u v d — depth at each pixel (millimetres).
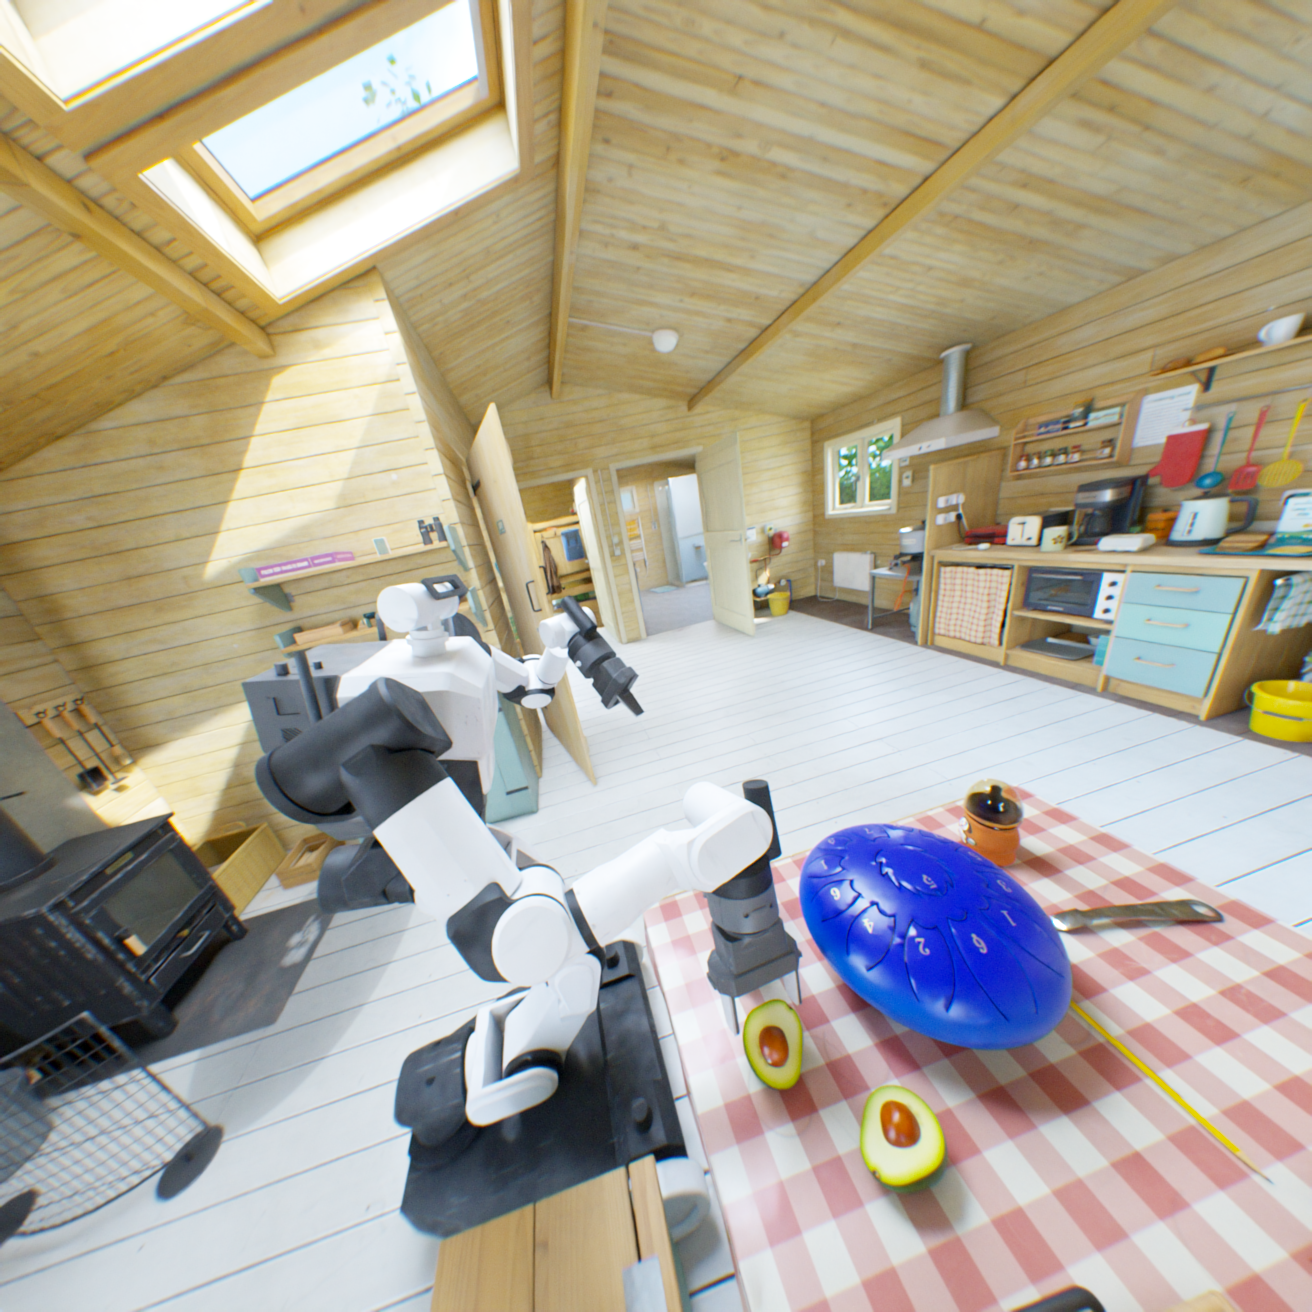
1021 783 1741
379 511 1924
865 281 2237
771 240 1994
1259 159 1459
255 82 967
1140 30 1078
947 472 2776
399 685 462
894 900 512
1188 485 2066
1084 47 1149
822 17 1161
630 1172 641
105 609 1840
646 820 2001
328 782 397
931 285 2231
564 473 4223
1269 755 1616
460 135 1504
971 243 1925
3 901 1284
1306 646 1826
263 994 1542
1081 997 505
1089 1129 410
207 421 1701
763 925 461
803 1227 391
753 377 3548
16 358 1269
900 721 2331
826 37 1204
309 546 1914
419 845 394
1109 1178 381
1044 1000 427
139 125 944
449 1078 892
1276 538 1699
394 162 1485
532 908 385
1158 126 1376
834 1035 520
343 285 1647
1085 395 2349
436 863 394
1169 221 1734
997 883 515
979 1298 340
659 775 2323
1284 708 1637
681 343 3052
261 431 1745
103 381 1495
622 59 1297
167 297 1253
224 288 1407
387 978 1502
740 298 2464
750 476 4614
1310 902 1143
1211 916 549
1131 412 2149
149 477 1722
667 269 2254
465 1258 596
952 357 2826
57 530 1720
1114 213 1714
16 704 1692
